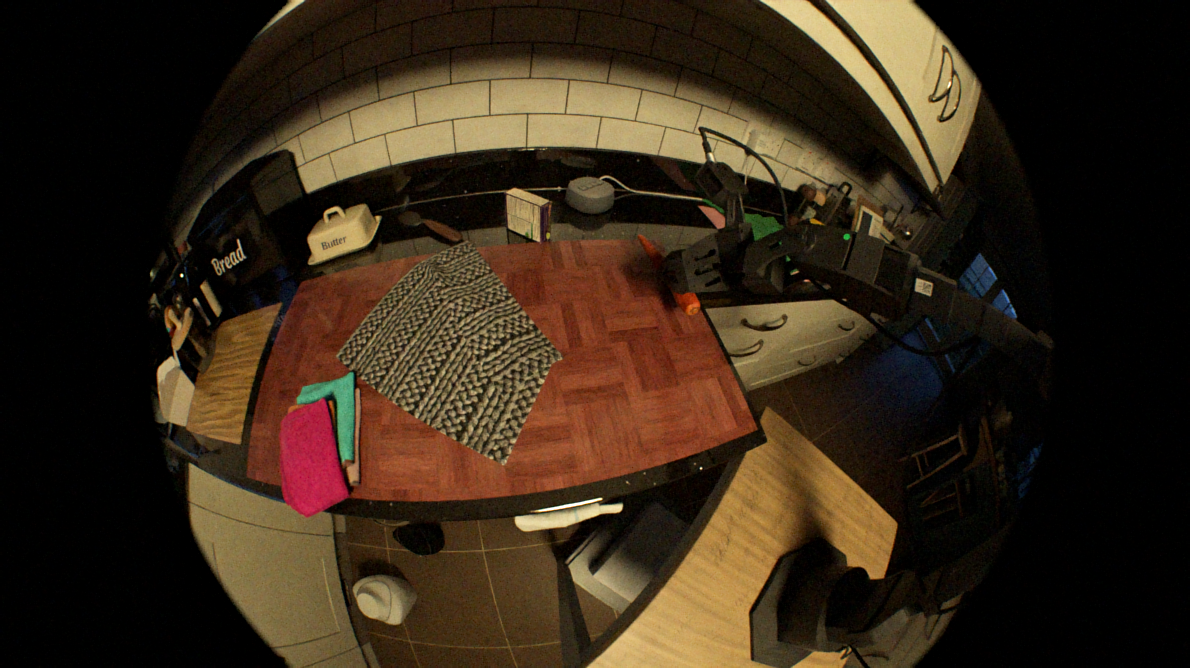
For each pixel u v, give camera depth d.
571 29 0.293
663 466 0.269
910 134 0.199
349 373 0.244
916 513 0.846
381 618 0.366
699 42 0.331
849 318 0.852
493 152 0.465
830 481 0.305
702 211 0.633
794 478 0.307
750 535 0.258
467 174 0.486
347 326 0.293
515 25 0.263
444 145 0.422
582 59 0.351
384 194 0.442
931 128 0.150
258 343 0.224
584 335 0.351
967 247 1.291
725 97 0.446
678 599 0.208
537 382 0.302
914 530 0.797
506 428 0.266
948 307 0.076
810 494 0.292
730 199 0.243
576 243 0.461
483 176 0.502
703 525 0.270
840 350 1.306
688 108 0.469
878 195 0.741
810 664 0.108
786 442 0.341
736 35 0.307
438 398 0.268
